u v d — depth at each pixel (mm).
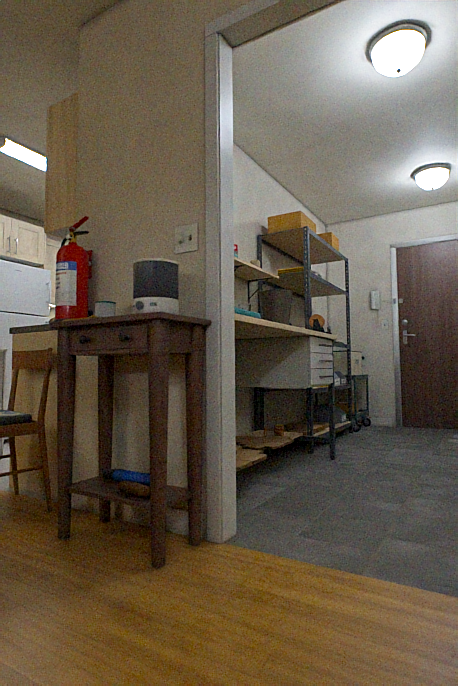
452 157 3622
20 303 4029
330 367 3054
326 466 2869
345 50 2392
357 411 4765
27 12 2114
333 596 1221
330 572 1367
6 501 2138
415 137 3305
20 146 3331
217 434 1630
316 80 2644
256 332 2480
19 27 2207
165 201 1844
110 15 2093
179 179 1810
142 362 1863
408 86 2702
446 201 4584
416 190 4297
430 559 1453
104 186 2047
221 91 1737
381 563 1429
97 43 2132
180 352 1559
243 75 2594
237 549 1550
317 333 2768
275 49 2383
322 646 999
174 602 1197
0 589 1271
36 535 1692
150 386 1449
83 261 1955
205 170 1726
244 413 3347
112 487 1658
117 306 1959
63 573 1372
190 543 1593
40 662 949
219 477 1618
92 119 2119
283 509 1995
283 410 3992
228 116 1778
